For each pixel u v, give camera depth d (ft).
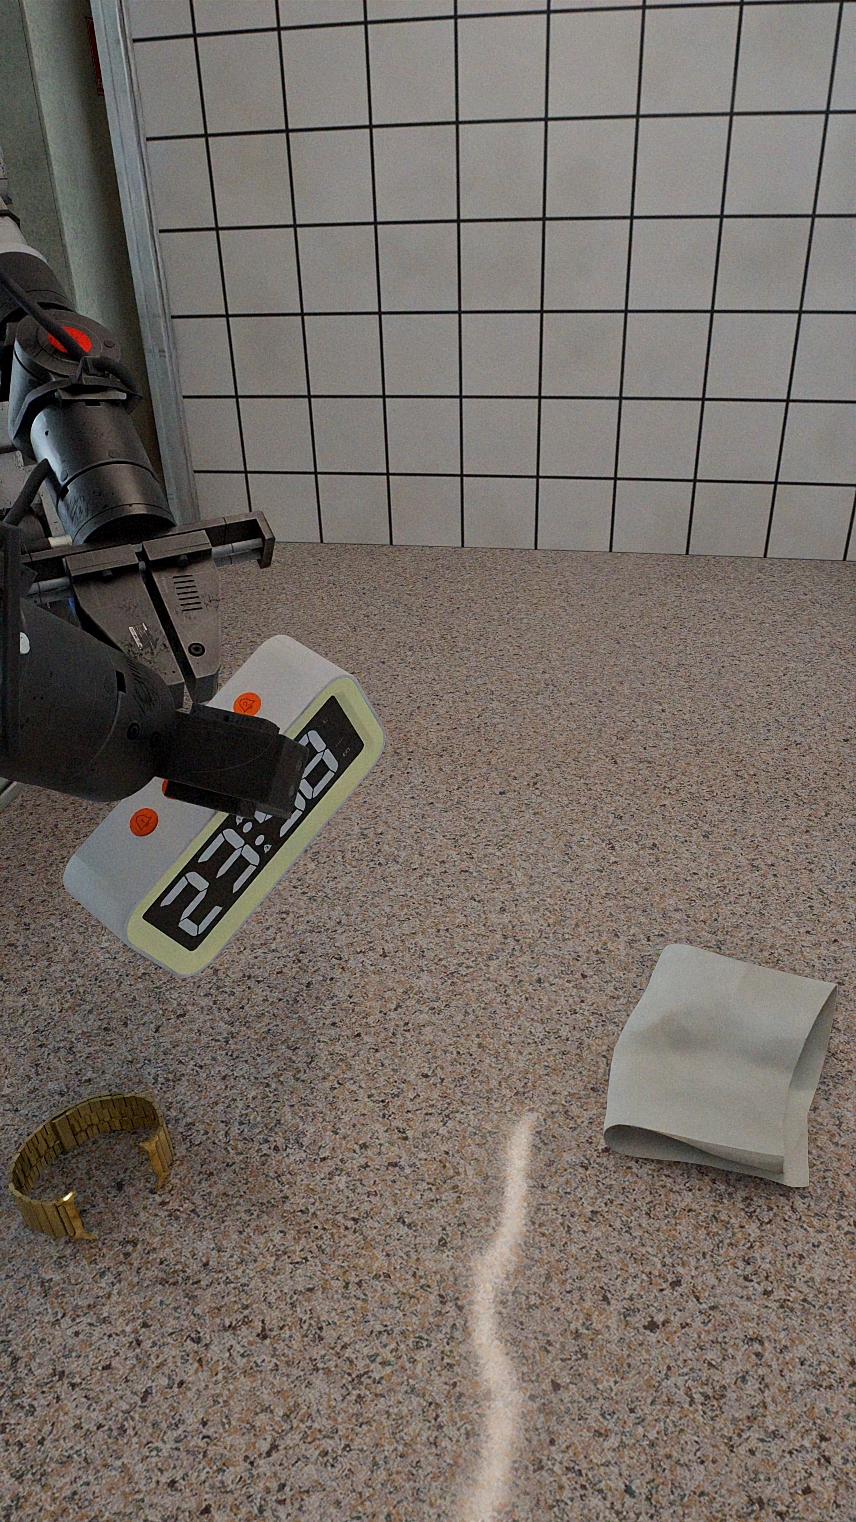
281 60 3.326
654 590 3.655
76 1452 1.196
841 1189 1.486
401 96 3.322
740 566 3.854
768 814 2.368
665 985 1.776
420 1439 1.202
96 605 1.587
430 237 3.541
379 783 2.544
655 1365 1.271
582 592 3.657
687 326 3.542
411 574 3.876
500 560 3.987
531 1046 1.760
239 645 3.331
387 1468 1.175
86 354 1.740
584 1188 1.506
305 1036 1.797
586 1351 1.291
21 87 6.214
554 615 3.474
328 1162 1.561
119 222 7.402
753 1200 1.477
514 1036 1.782
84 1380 1.273
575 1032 1.786
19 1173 1.492
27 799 2.526
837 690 2.918
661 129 3.237
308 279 3.691
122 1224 1.473
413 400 3.859
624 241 3.435
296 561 4.052
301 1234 1.453
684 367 3.616
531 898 2.122
